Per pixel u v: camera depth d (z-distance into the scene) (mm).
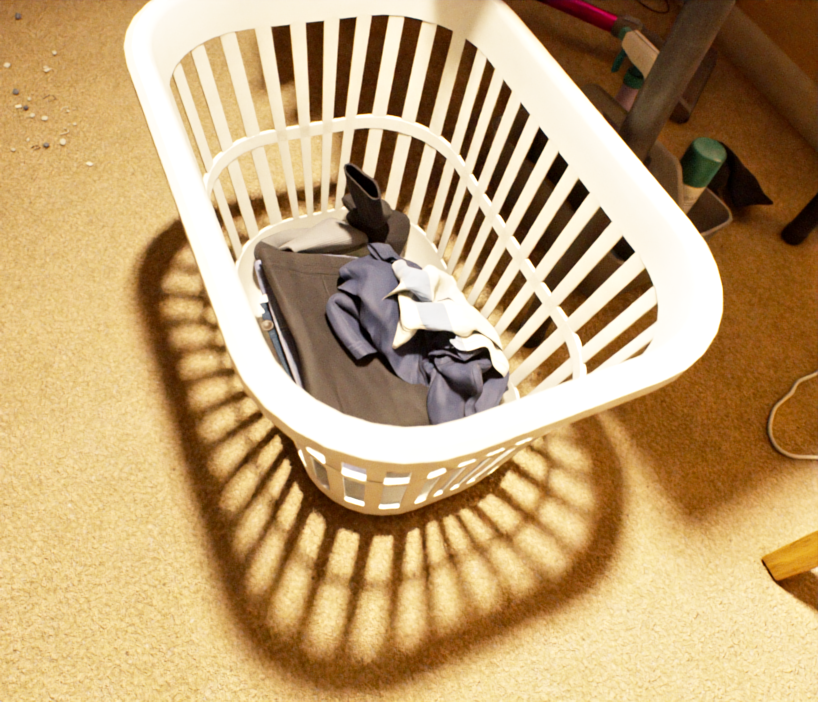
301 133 861
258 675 700
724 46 1515
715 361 1021
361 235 929
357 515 809
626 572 818
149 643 701
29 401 827
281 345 790
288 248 902
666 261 595
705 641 786
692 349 510
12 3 1246
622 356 626
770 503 900
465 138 1223
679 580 823
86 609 710
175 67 681
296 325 741
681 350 507
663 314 581
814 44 1327
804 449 956
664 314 580
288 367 775
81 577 727
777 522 886
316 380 712
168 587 734
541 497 856
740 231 1192
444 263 960
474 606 770
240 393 875
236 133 1142
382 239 940
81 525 756
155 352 890
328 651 722
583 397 471
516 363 965
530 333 806
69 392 841
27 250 949
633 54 991
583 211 680
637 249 627
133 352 885
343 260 862
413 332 768
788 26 1370
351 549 785
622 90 1033
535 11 1498
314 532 790
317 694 698
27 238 960
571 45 1443
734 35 1483
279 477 820
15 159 1039
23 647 683
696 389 986
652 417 948
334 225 907
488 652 745
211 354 900
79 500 771
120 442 815
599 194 656
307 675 706
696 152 944
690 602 810
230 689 689
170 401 854
